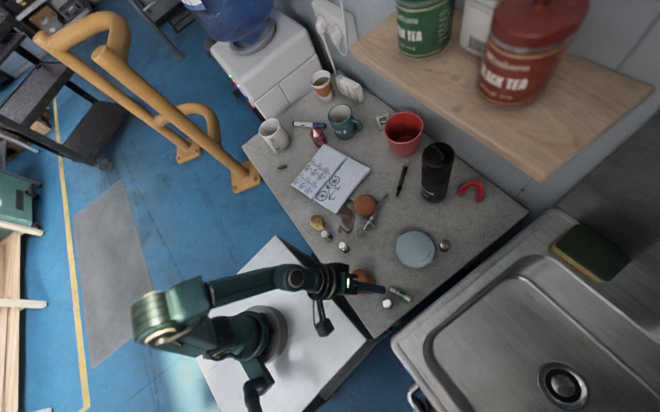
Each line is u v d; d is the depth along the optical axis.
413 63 0.444
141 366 1.657
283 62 0.960
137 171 2.436
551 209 0.577
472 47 0.409
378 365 1.282
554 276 0.574
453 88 0.402
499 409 0.591
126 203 2.301
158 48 3.264
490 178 0.723
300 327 0.736
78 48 4.056
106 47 1.077
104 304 1.935
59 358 1.871
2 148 2.827
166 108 1.333
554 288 0.601
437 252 0.691
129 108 1.824
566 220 0.562
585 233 0.517
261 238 1.759
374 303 0.688
